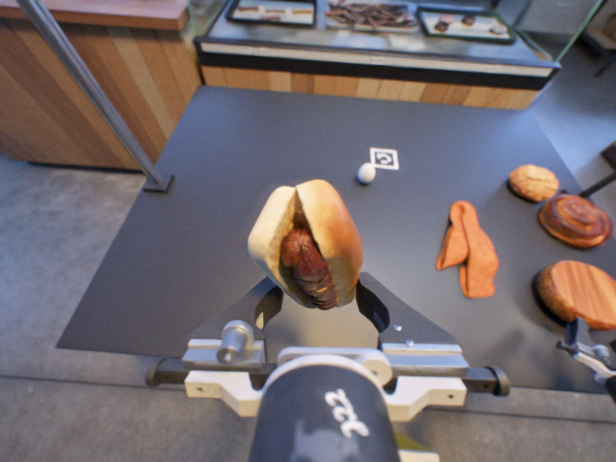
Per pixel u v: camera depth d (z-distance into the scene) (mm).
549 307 494
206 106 832
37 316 1168
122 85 1087
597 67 2684
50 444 936
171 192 637
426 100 1056
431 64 932
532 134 819
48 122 1286
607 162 1885
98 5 874
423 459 597
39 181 1587
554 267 510
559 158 762
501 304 517
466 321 496
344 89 1039
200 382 117
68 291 1234
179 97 1118
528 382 444
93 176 1625
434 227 611
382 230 601
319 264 129
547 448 985
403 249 576
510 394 1075
